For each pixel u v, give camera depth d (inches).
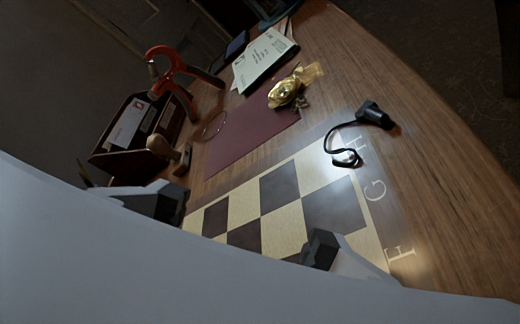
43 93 18.47
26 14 19.46
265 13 18.62
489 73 30.95
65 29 23.38
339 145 7.67
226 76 20.28
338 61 10.27
